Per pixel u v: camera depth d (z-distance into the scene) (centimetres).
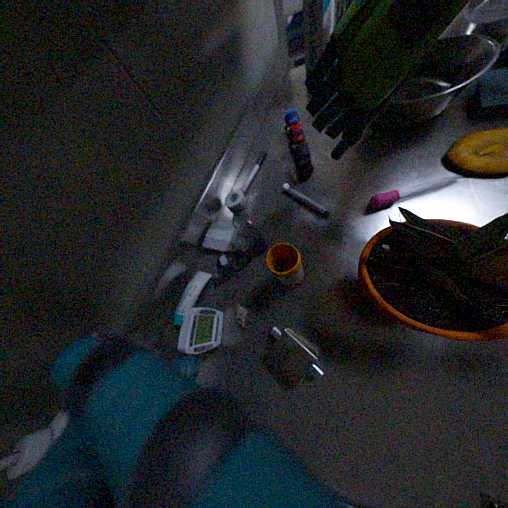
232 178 41.9
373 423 17.5
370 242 16.0
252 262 31.5
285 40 50.7
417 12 11.2
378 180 27.5
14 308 17.7
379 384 18.4
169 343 32.1
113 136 21.4
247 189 40.1
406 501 14.9
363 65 13.5
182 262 34.1
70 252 20.4
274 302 26.8
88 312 23.4
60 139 17.8
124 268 26.2
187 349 20.7
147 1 21.3
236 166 42.2
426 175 24.8
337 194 29.6
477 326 11.5
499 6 30.4
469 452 14.6
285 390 21.7
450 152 23.8
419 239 12.0
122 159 22.8
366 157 30.1
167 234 31.3
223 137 38.1
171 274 32.4
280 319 25.4
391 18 11.6
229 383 24.9
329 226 27.9
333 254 25.9
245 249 33.3
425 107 24.5
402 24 11.6
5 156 15.2
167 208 30.2
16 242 16.8
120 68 20.6
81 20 17.2
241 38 36.1
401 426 16.7
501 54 26.1
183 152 30.4
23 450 15.0
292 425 20.1
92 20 17.8
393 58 12.9
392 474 15.8
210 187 36.1
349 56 13.6
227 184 40.8
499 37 27.9
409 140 28.0
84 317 23.1
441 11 11.0
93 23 17.9
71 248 20.4
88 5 17.4
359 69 13.7
